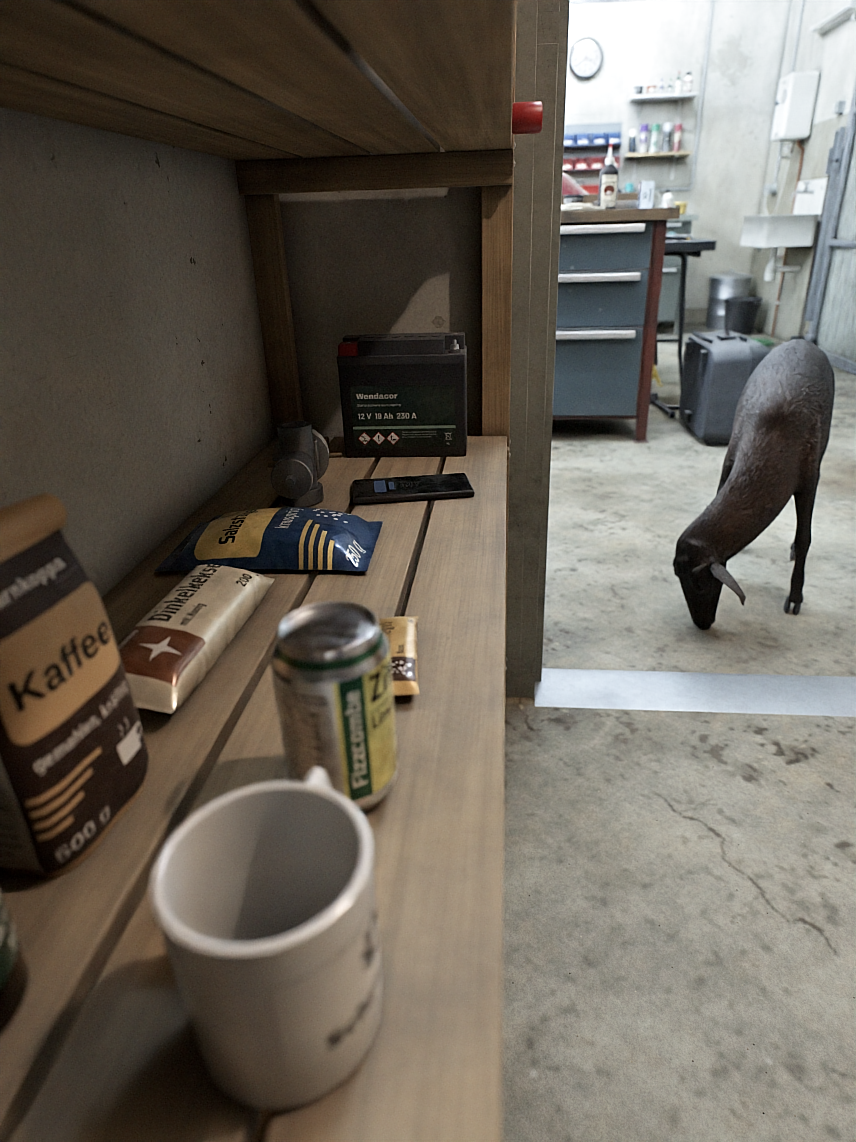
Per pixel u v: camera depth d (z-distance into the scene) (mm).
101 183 676
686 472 2630
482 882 373
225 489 956
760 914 961
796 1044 809
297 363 1174
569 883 1015
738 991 866
